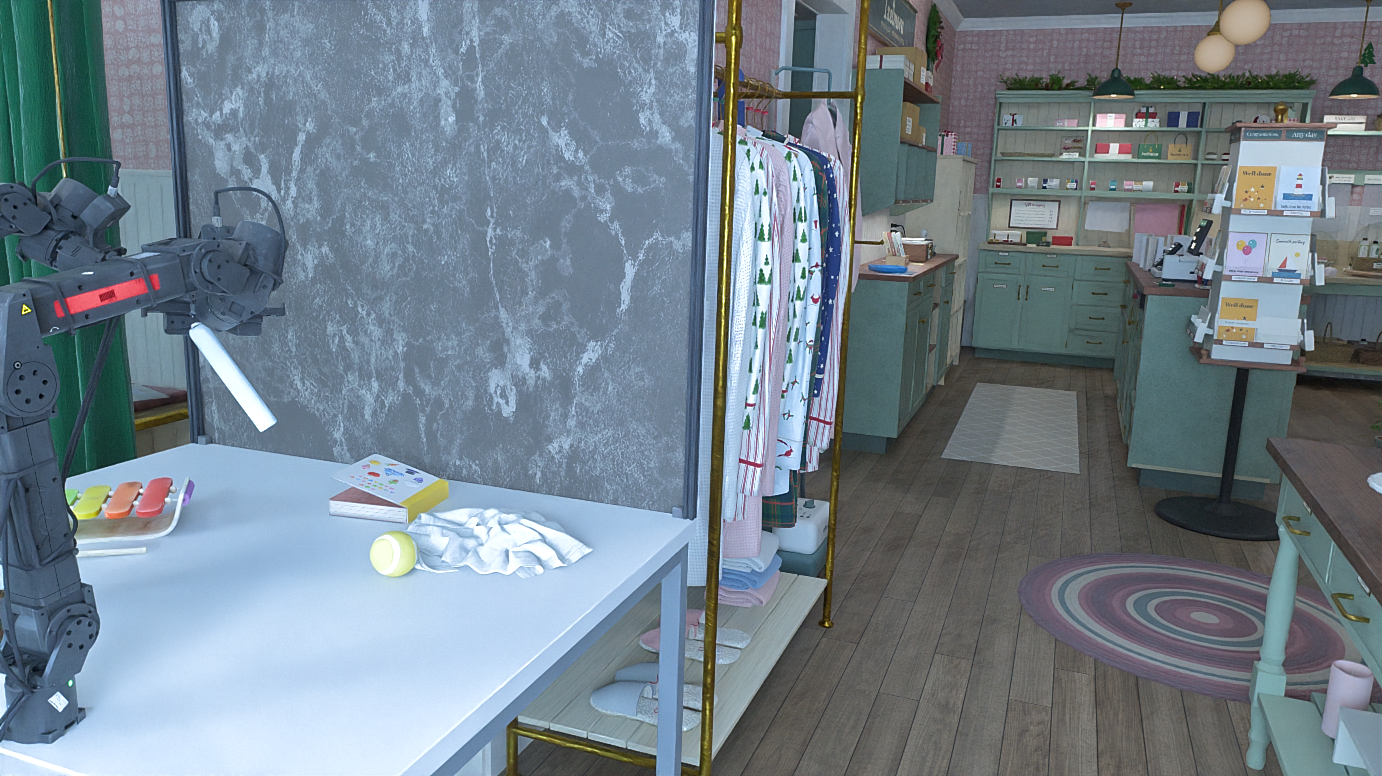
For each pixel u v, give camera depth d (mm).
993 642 2976
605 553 1575
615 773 2258
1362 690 2078
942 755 2371
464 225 1821
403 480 1764
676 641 1764
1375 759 1831
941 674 2769
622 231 1713
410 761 1000
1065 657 2894
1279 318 3834
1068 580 3457
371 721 1071
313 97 1889
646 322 1727
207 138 1995
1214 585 3457
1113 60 7909
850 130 4859
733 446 1991
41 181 2391
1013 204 8342
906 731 2471
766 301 2011
